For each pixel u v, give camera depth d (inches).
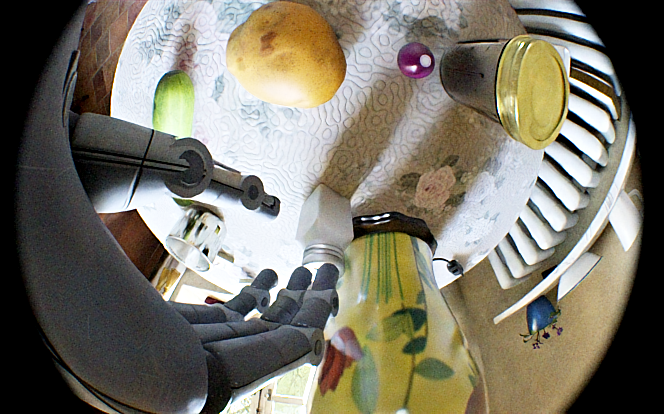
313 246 6.23
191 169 2.15
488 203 8.76
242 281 13.57
